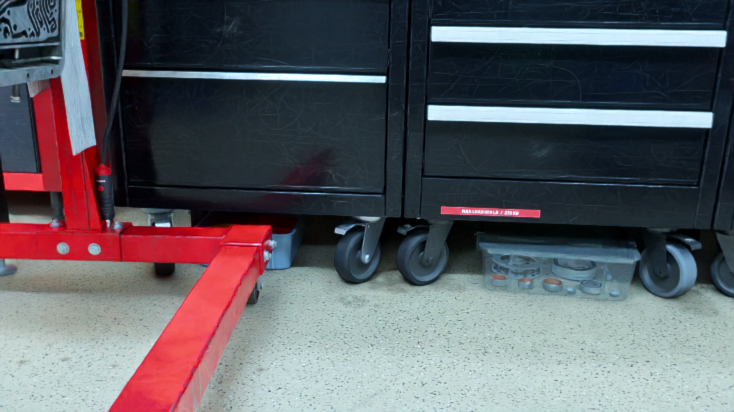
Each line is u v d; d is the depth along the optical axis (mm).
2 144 1834
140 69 1391
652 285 1475
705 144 1337
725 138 1324
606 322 1331
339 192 1429
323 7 1319
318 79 1341
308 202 1429
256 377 1104
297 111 1381
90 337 1232
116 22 1359
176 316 966
